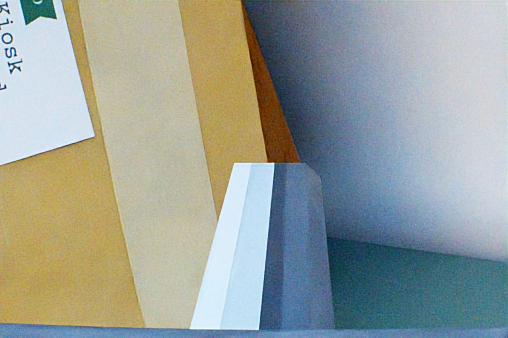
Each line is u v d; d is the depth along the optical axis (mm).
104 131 291
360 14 476
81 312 288
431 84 465
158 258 311
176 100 314
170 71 311
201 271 327
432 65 457
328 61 517
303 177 94
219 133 330
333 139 553
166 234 313
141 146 303
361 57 494
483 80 436
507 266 457
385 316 449
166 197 313
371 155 534
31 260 273
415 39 456
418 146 498
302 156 587
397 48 469
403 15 453
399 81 482
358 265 519
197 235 324
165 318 315
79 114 284
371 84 500
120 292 300
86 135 286
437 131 480
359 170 550
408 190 525
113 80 293
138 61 300
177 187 316
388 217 553
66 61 279
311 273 67
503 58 418
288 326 58
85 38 284
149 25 303
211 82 326
